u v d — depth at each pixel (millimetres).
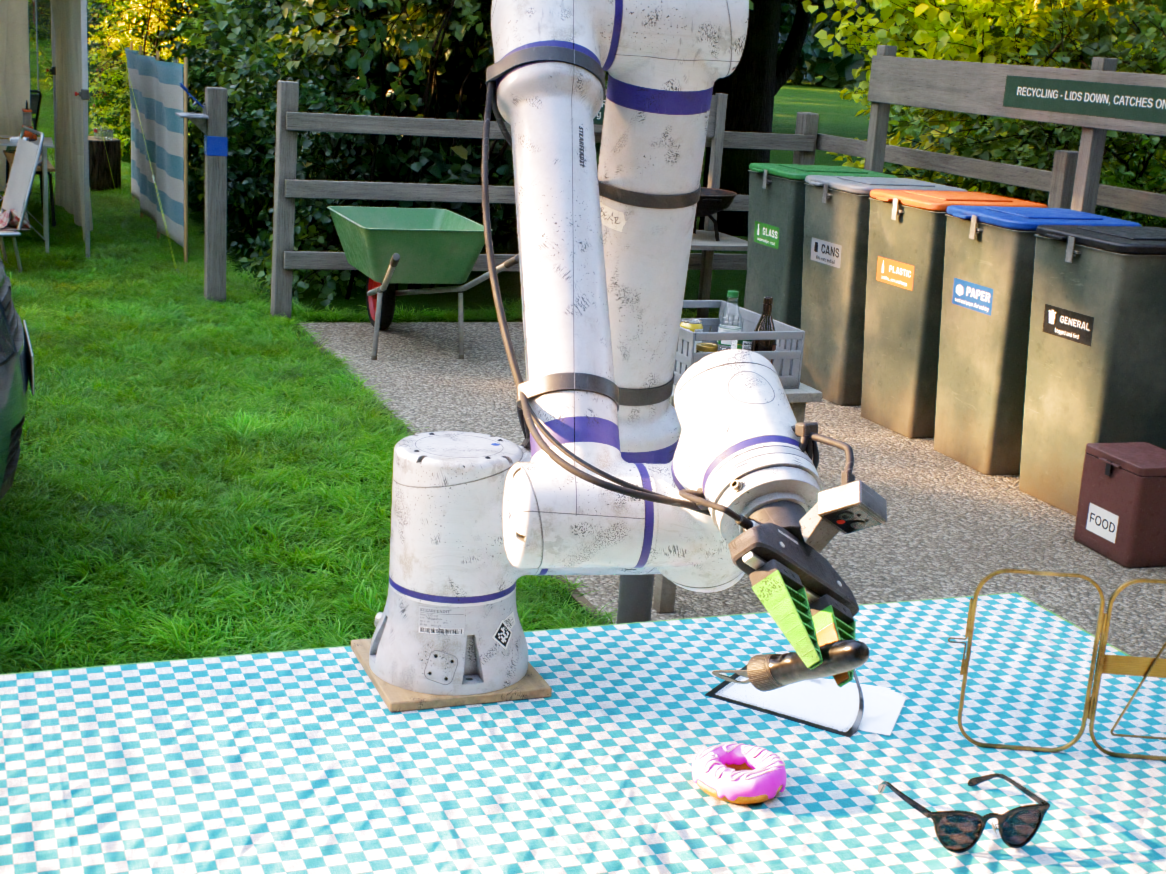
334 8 9101
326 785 1691
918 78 7419
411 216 7875
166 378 6579
